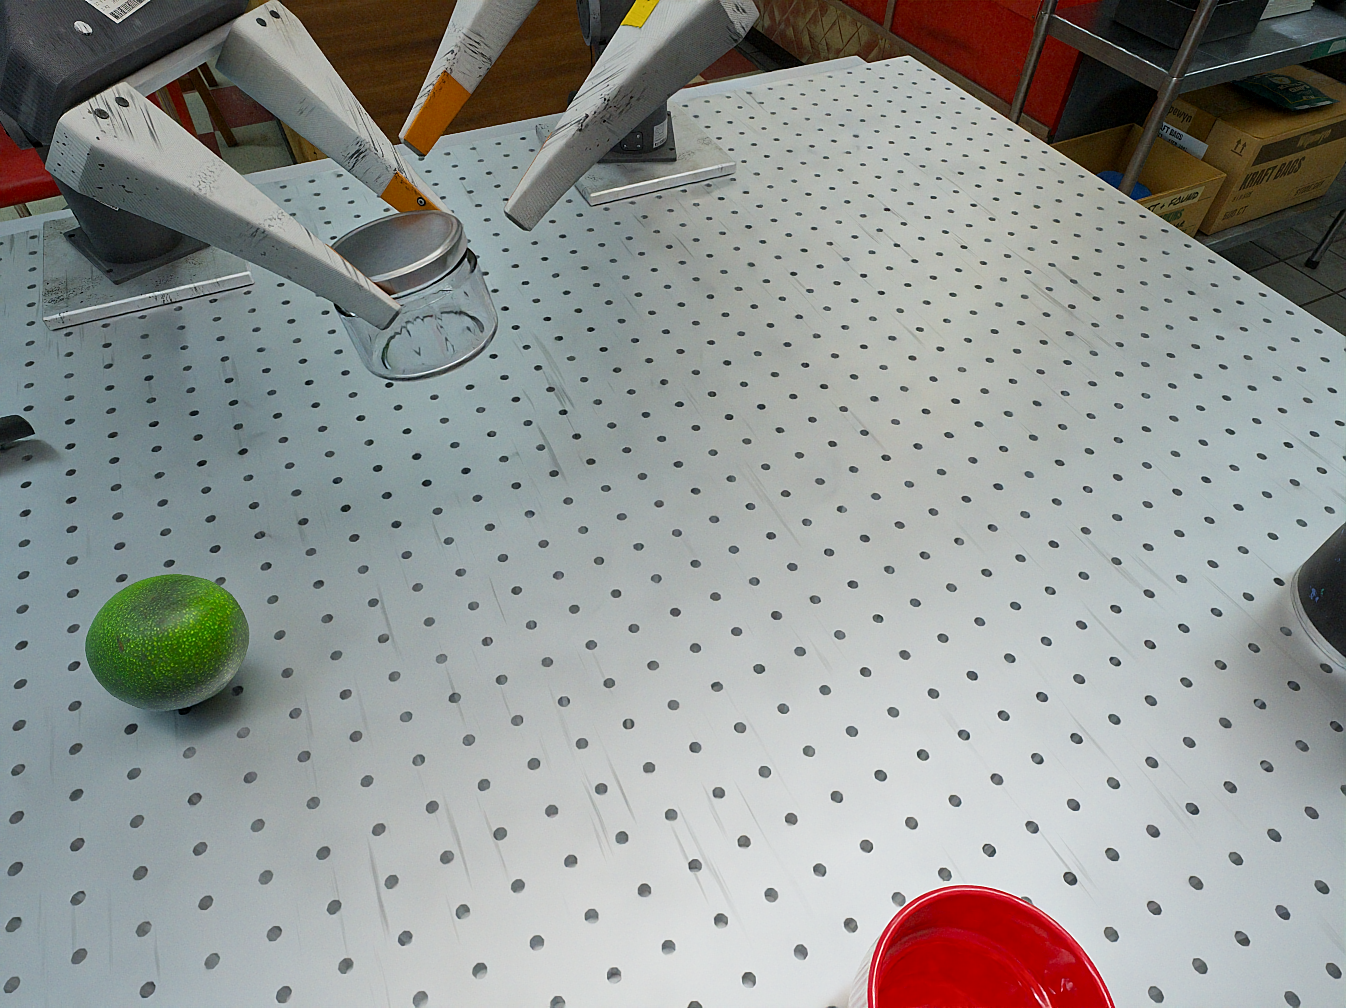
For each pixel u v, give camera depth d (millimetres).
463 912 382
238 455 550
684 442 563
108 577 487
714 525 517
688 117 842
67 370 602
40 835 392
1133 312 662
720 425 574
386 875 382
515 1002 350
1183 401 595
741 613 476
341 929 367
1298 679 453
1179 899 380
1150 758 425
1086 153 1922
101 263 661
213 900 374
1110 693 446
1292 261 2190
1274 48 1531
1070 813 404
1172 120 1880
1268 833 405
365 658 454
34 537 505
